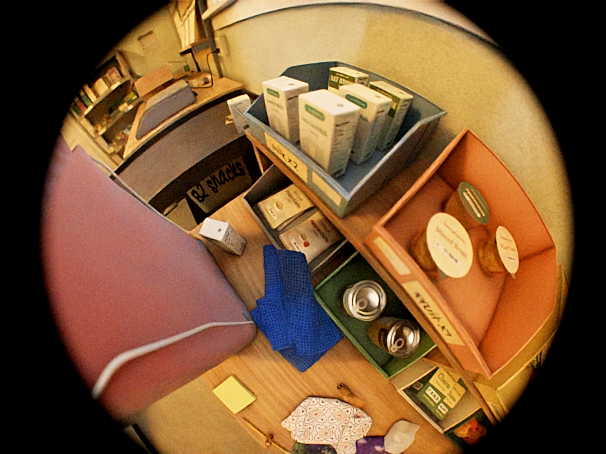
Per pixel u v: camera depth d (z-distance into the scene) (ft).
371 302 0.804
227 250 1.207
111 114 2.641
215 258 1.240
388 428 0.674
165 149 1.441
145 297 0.324
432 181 0.761
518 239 0.455
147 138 1.558
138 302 0.287
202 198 1.963
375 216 0.683
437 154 0.805
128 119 3.842
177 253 0.699
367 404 0.795
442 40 0.296
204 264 0.965
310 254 1.190
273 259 1.210
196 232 1.330
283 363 0.948
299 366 0.922
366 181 0.509
